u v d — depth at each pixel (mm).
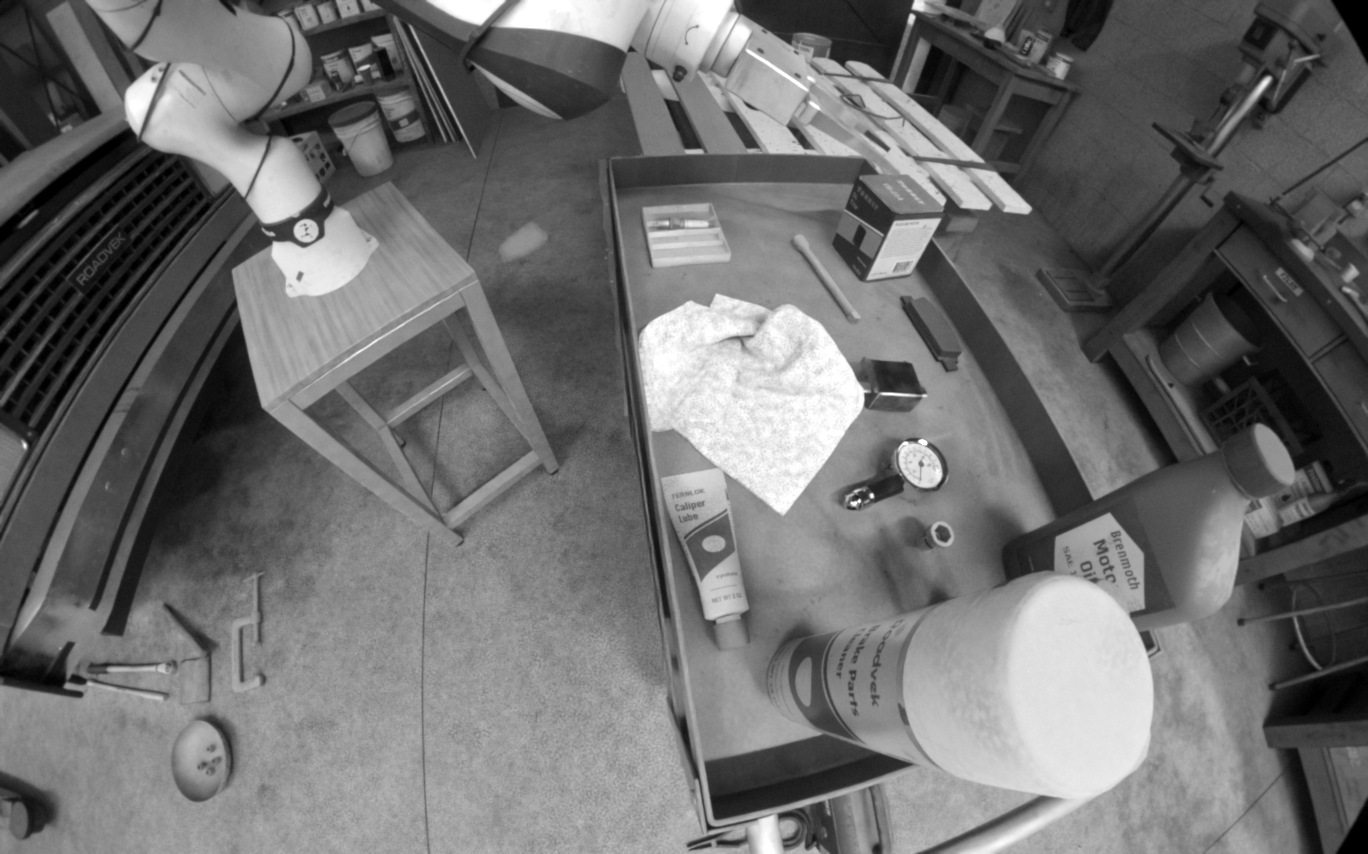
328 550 1139
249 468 1256
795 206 598
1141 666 85
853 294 505
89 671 824
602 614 1096
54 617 410
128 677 865
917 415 420
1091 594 96
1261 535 943
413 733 920
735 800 244
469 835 812
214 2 265
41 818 545
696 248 533
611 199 593
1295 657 911
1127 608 171
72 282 512
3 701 711
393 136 2488
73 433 516
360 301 612
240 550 1113
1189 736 850
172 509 1159
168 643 941
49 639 404
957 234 946
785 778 265
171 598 1010
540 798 869
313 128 2398
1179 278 1140
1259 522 950
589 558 1169
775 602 329
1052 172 2096
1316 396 954
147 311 694
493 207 1985
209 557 1091
